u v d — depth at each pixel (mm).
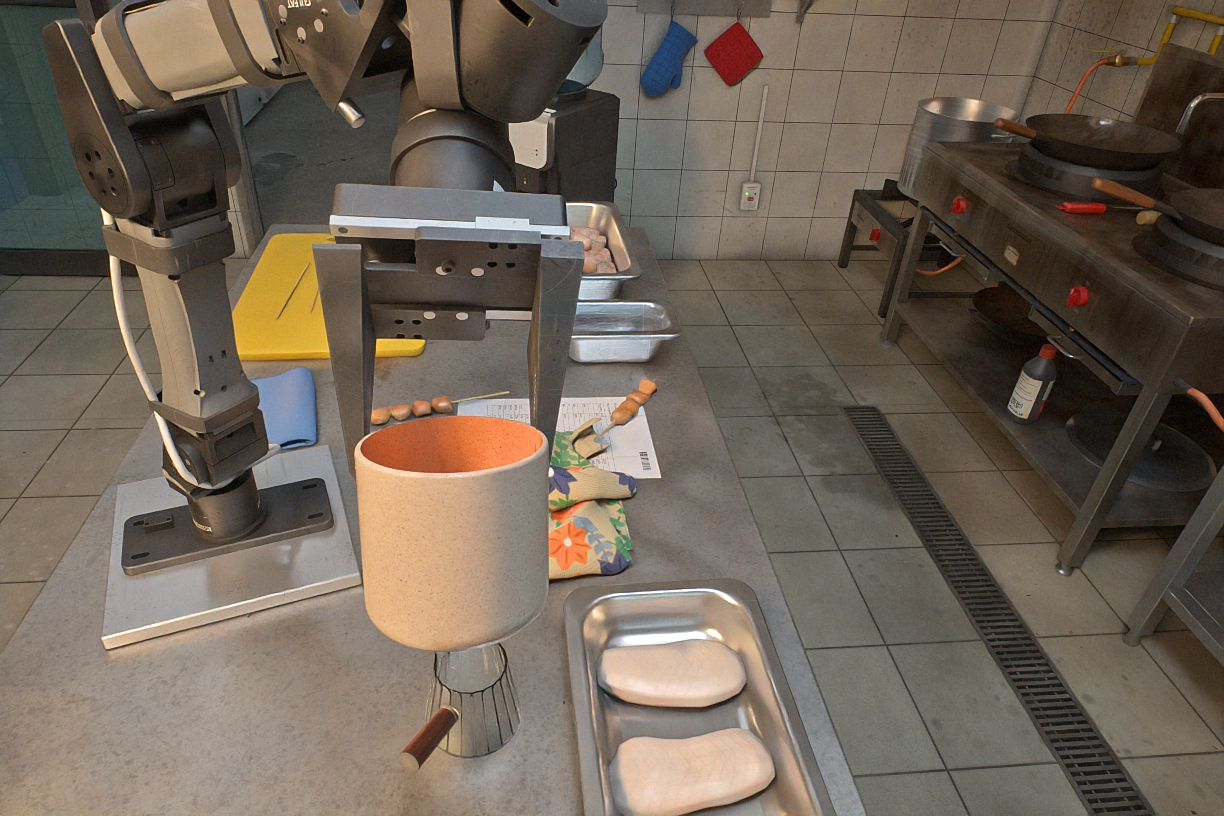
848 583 1959
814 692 689
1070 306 1935
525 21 345
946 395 2700
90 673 671
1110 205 2195
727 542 837
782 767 607
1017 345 2628
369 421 362
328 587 748
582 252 343
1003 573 2014
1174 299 1658
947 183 2465
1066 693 1731
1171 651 1834
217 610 712
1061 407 2327
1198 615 1661
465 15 344
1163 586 1731
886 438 2481
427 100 368
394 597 317
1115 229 2041
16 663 675
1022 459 2419
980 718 1662
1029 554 2076
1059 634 1859
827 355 2886
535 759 625
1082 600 1952
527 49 343
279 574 749
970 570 2027
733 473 934
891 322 2893
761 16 2992
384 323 375
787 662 714
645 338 1068
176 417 670
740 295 3258
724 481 921
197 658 688
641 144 3221
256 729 635
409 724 645
